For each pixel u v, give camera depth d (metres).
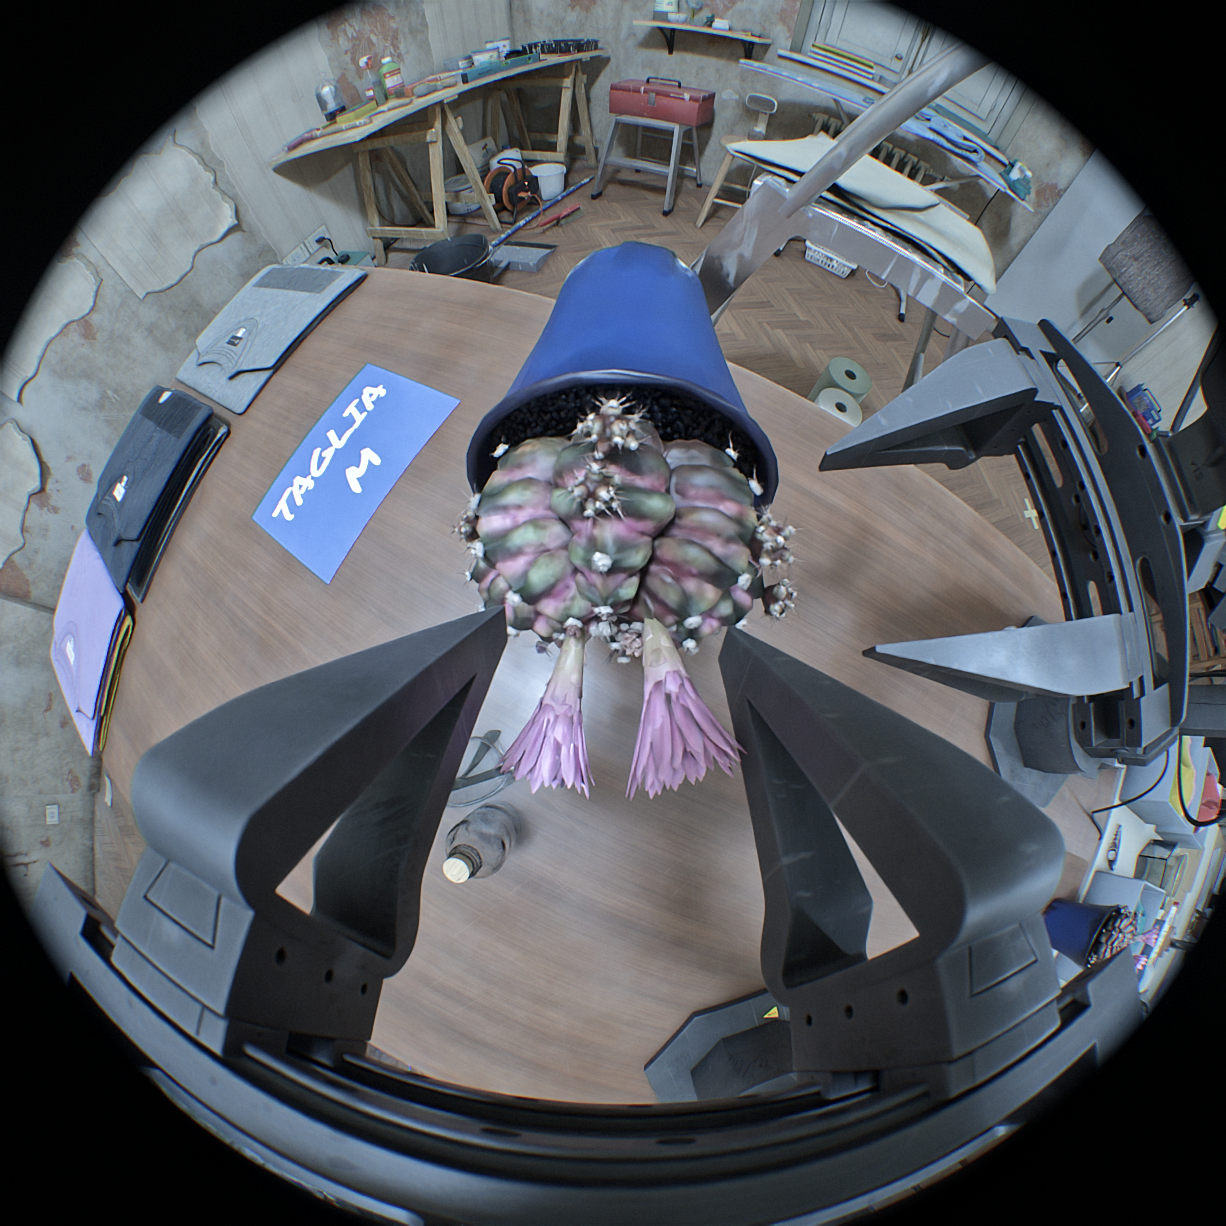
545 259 1.358
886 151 0.861
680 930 0.288
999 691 0.096
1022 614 0.347
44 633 0.567
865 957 0.054
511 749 0.106
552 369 0.095
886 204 0.245
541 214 1.375
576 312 0.113
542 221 1.439
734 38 0.619
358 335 0.394
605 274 0.121
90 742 0.259
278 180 0.692
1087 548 0.095
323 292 0.395
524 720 0.319
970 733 0.322
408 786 0.066
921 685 0.330
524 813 0.305
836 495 0.362
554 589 0.099
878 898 0.292
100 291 0.348
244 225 0.724
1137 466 0.062
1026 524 1.209
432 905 0.286
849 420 0.630
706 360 0.104
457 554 0.343
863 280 1.430
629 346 0.095
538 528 0.091
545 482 0.095
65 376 0.386
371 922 0.053
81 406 0.511
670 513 0.088
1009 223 0.832
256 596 0.331
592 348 0.095
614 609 0.099
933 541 0.358
